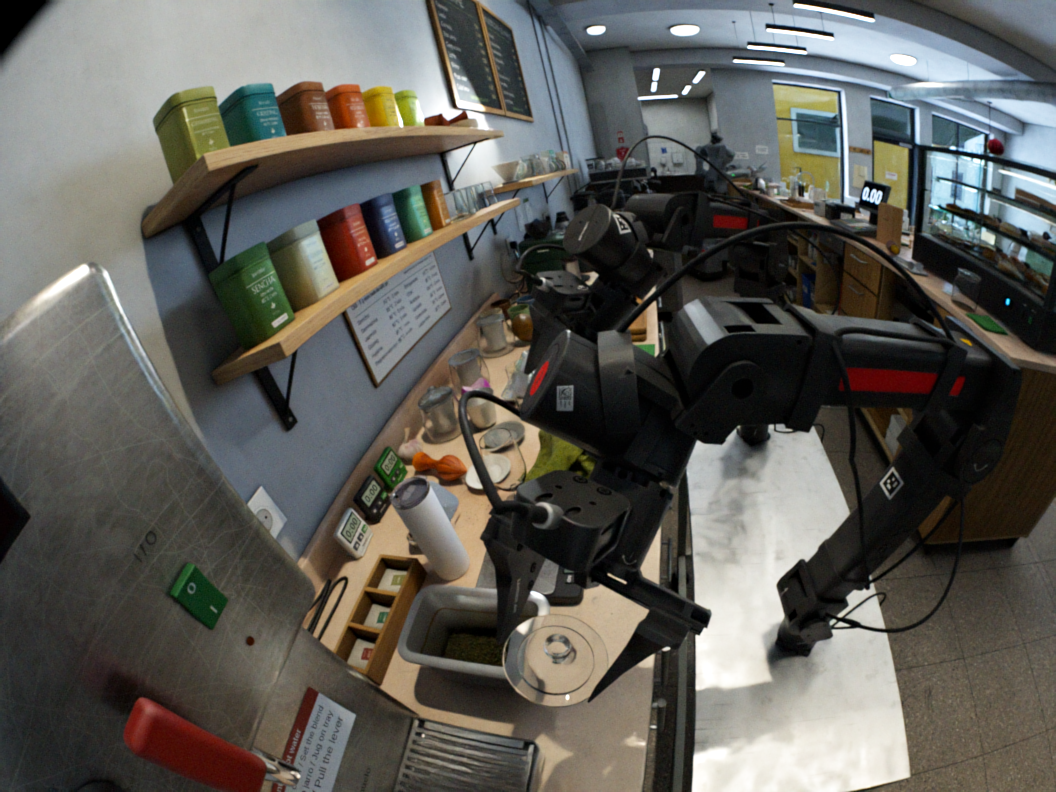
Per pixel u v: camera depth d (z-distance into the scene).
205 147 0.241
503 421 0.911
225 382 0.474
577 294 0.367
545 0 1.386
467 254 1.246
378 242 0.657
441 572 0.615
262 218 0.473
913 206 4.196
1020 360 0.685
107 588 0.089
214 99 0.216
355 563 0.691
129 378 0.098
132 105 0.154
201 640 0.133
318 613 0.614
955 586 1.222
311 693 0.288
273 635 0.178
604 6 1.655
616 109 3.908
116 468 0.096
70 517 0.074
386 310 0.860
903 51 1.661
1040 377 0.682
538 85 1.907
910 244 1.511
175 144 0.212
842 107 3.491
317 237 0.481
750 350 0.201
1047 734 0.638
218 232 0.396
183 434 0.130
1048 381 0.675
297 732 0.263
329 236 0.539
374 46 0.561
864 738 0.376
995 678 0.901
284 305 0.444
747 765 0.402
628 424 0.236
